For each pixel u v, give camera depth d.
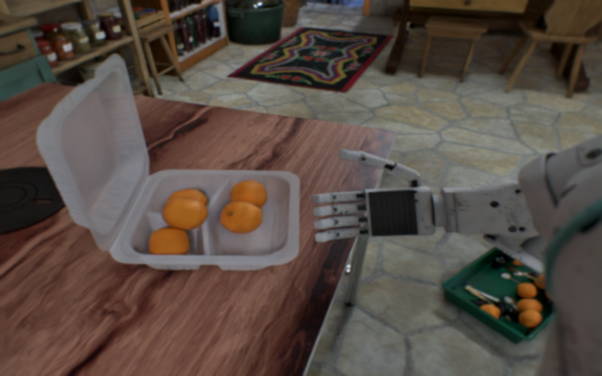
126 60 2.922
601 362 0.094
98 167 0.812
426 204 0.575
